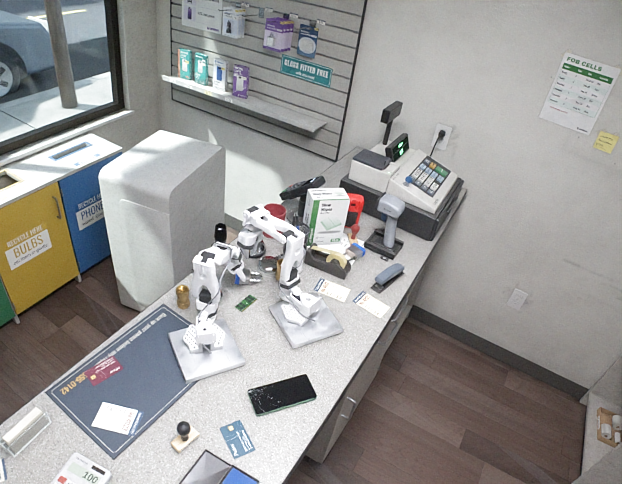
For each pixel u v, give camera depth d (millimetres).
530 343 2298
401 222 1714
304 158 2490
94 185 2285
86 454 894
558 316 2136
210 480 894
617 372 2076
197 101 2666
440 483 1852
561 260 1994
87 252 2433
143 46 2548
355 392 1679
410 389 2239
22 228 1984
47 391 989
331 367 1179
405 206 1672
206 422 1003
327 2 1957
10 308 2091
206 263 1039
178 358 1108
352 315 1340
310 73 2186
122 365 1083
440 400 2205
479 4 1660
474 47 1753
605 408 2137
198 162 2016
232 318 1266
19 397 1878
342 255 1448
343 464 1878
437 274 2405
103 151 2299
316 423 1042
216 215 2354
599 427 2013
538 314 2192
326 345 1236
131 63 2527
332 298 1386
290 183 2630
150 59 2642
